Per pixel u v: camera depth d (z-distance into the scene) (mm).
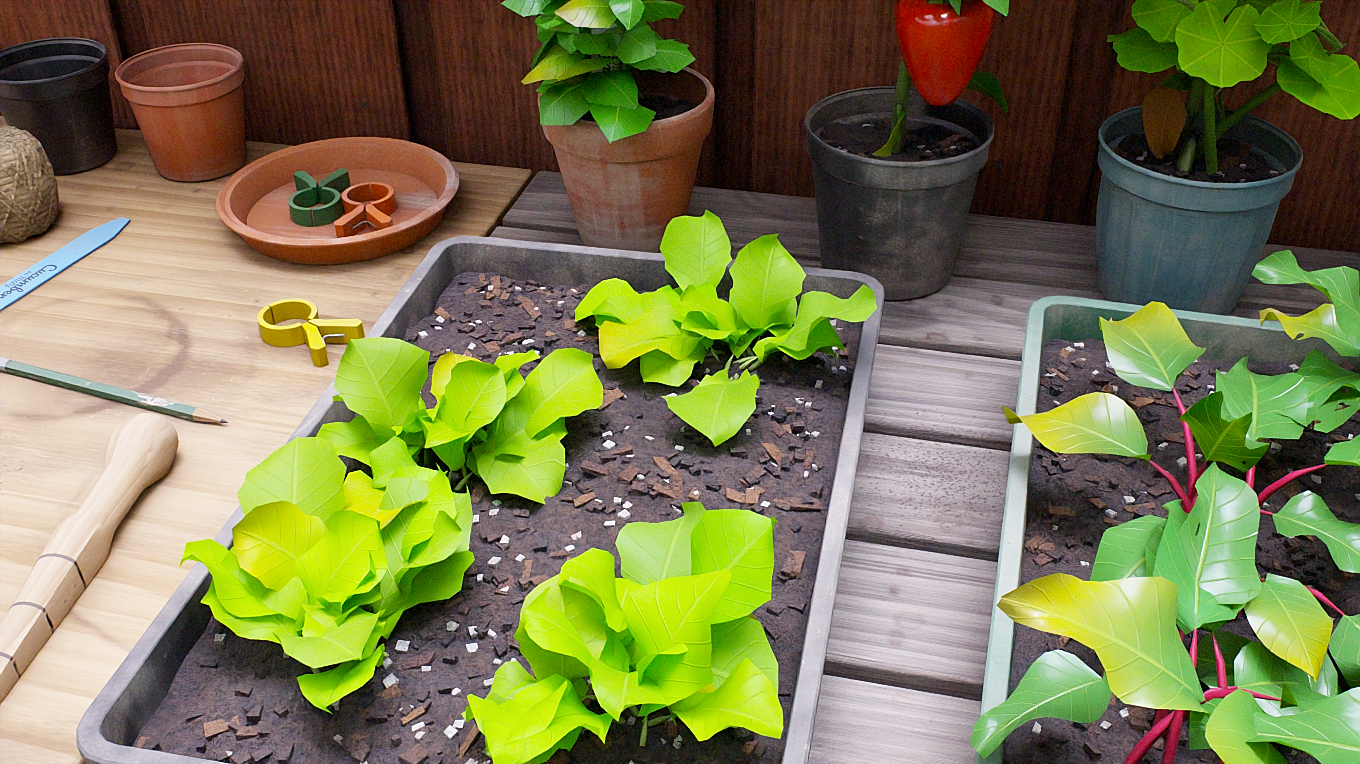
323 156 899
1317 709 394
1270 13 630
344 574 472
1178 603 436
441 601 509
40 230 838
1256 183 679
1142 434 525
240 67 883
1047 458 581
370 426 565
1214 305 735
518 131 936
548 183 896
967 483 631
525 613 439
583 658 434
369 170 903
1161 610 395
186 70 921
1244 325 641
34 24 984
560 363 589
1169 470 573
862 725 511
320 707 441
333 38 930
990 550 596
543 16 754
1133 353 557
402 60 933
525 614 439
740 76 887
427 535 486
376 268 803
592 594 440
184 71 921
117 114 1011
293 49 943
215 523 612
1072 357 646
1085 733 455
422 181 888
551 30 723
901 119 706
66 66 933
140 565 589
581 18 680
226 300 774
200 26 950
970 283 783
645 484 556
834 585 496
